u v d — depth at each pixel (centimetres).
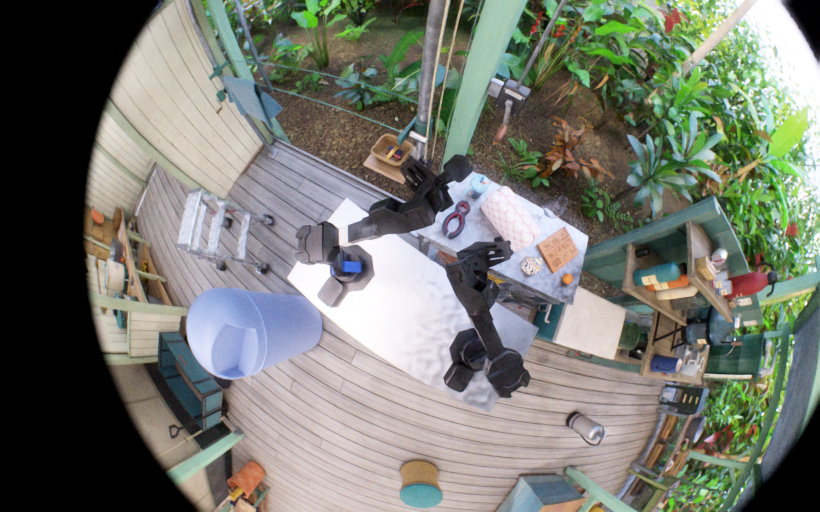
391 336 82.0
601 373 176.1
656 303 76.8
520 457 134.3
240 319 54.7
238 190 140.7
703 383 124.8
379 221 39.6
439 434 130.9
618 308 123.7
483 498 110.5
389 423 125.4
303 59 205.5
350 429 114.7
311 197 161.3
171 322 60.3
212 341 38.0
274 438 85.4
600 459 142.2
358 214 92.9
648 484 137.9
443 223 88.7
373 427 120.8
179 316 73.3
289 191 157.0
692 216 51.5
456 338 87.2
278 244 143.0
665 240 73.8
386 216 38.8
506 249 50.5
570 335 110.8
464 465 123.5
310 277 79.8
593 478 131.2
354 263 77.3
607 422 159.8
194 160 74.2
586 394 166.2
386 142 88.6
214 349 38.2
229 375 43.0
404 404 133.9
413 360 81.1
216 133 87.7
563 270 98.3
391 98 228.9
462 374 79.0
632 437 157.3
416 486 84.1
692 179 148.7
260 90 59.9
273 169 157.1
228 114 91.3
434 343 85.3
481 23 41.4
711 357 114.2
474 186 88.2
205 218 120.3
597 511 71.3
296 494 60.5
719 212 41.9
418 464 111.8
